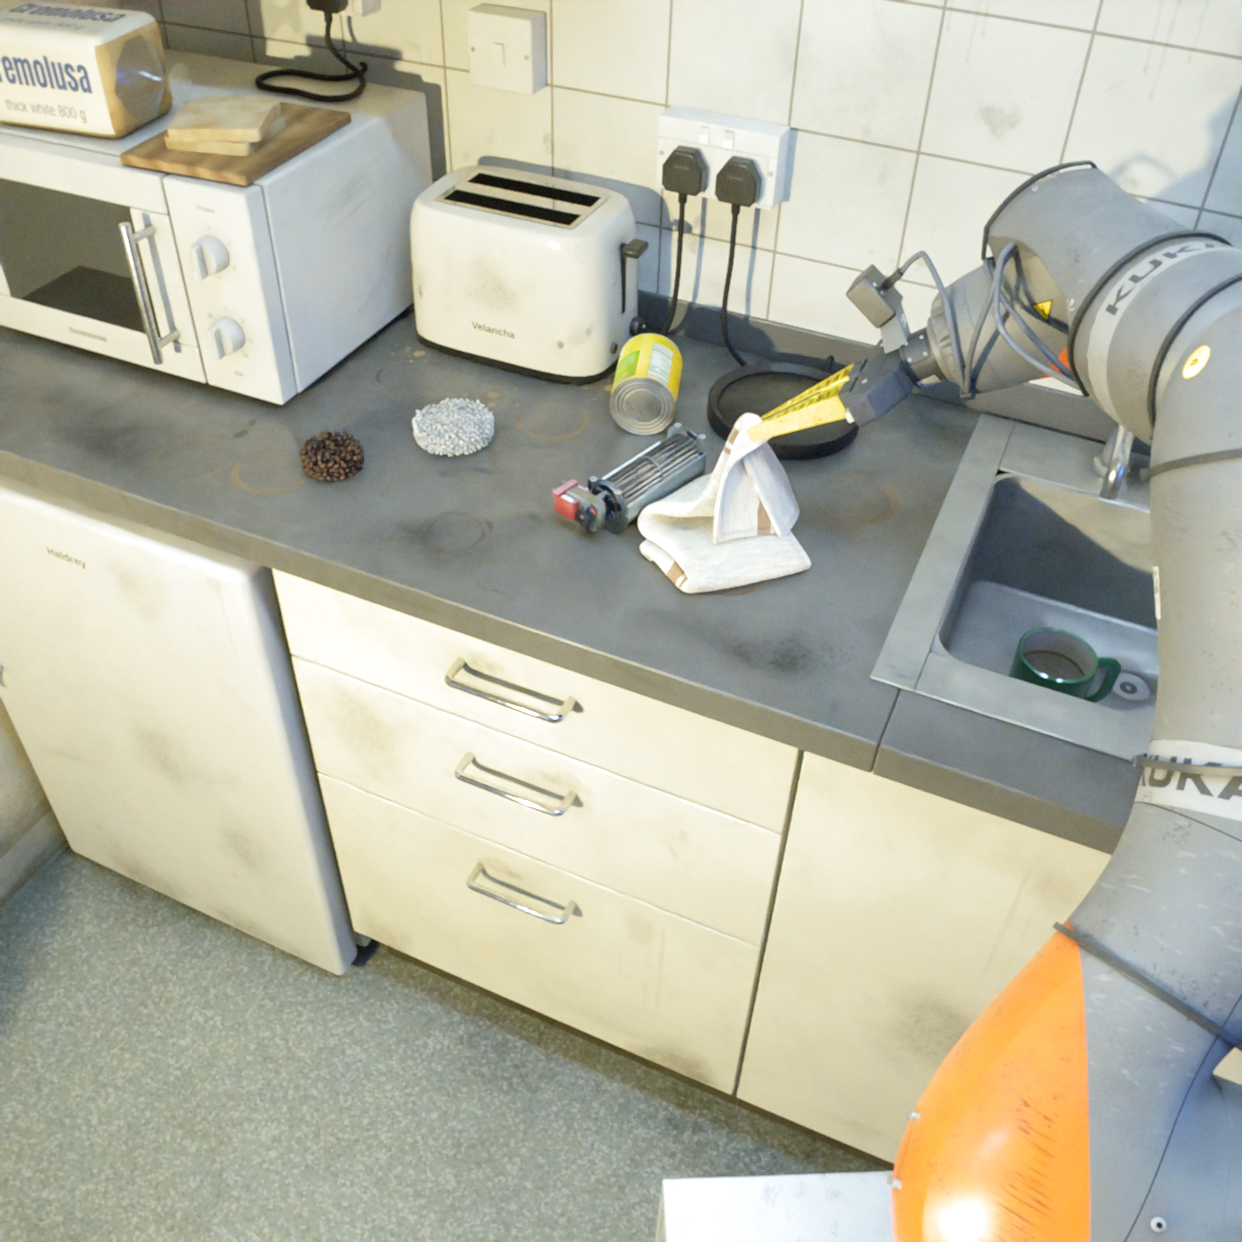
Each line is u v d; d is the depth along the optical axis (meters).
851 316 1.439
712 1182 0.935
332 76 1.469
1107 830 0.978
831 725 1.045
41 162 1.301
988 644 1.358
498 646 1.196
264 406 1.405
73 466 1.306
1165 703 0.594
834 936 1.258
